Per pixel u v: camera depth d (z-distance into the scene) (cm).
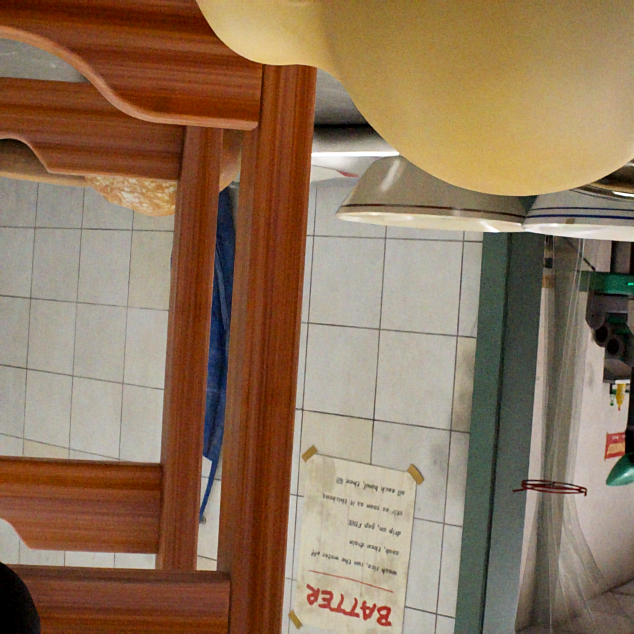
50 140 45.5
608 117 20.9
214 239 45.7
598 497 804.5
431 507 259.1
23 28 28.0
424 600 259.4
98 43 28.4
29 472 45.7
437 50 20.7
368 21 21.4
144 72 28.7
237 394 30.0
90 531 46.3
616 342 450.8
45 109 45.4
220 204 291.1
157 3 28.7
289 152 29.5
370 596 267.6
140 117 29.4
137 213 314.9
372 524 267.8
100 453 321.1
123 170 46.2
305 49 24.7
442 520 257.4
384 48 21.3
